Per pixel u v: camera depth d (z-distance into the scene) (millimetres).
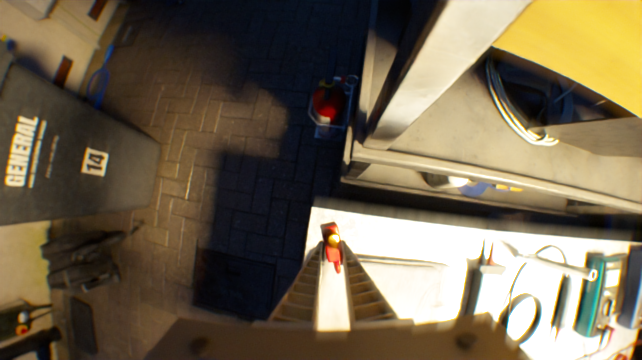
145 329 1057
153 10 1308
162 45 1262
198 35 1260
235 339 56
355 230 333
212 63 1232
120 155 852
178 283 1095
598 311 263
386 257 328
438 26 70
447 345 51
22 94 359
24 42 708
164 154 1173
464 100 292
